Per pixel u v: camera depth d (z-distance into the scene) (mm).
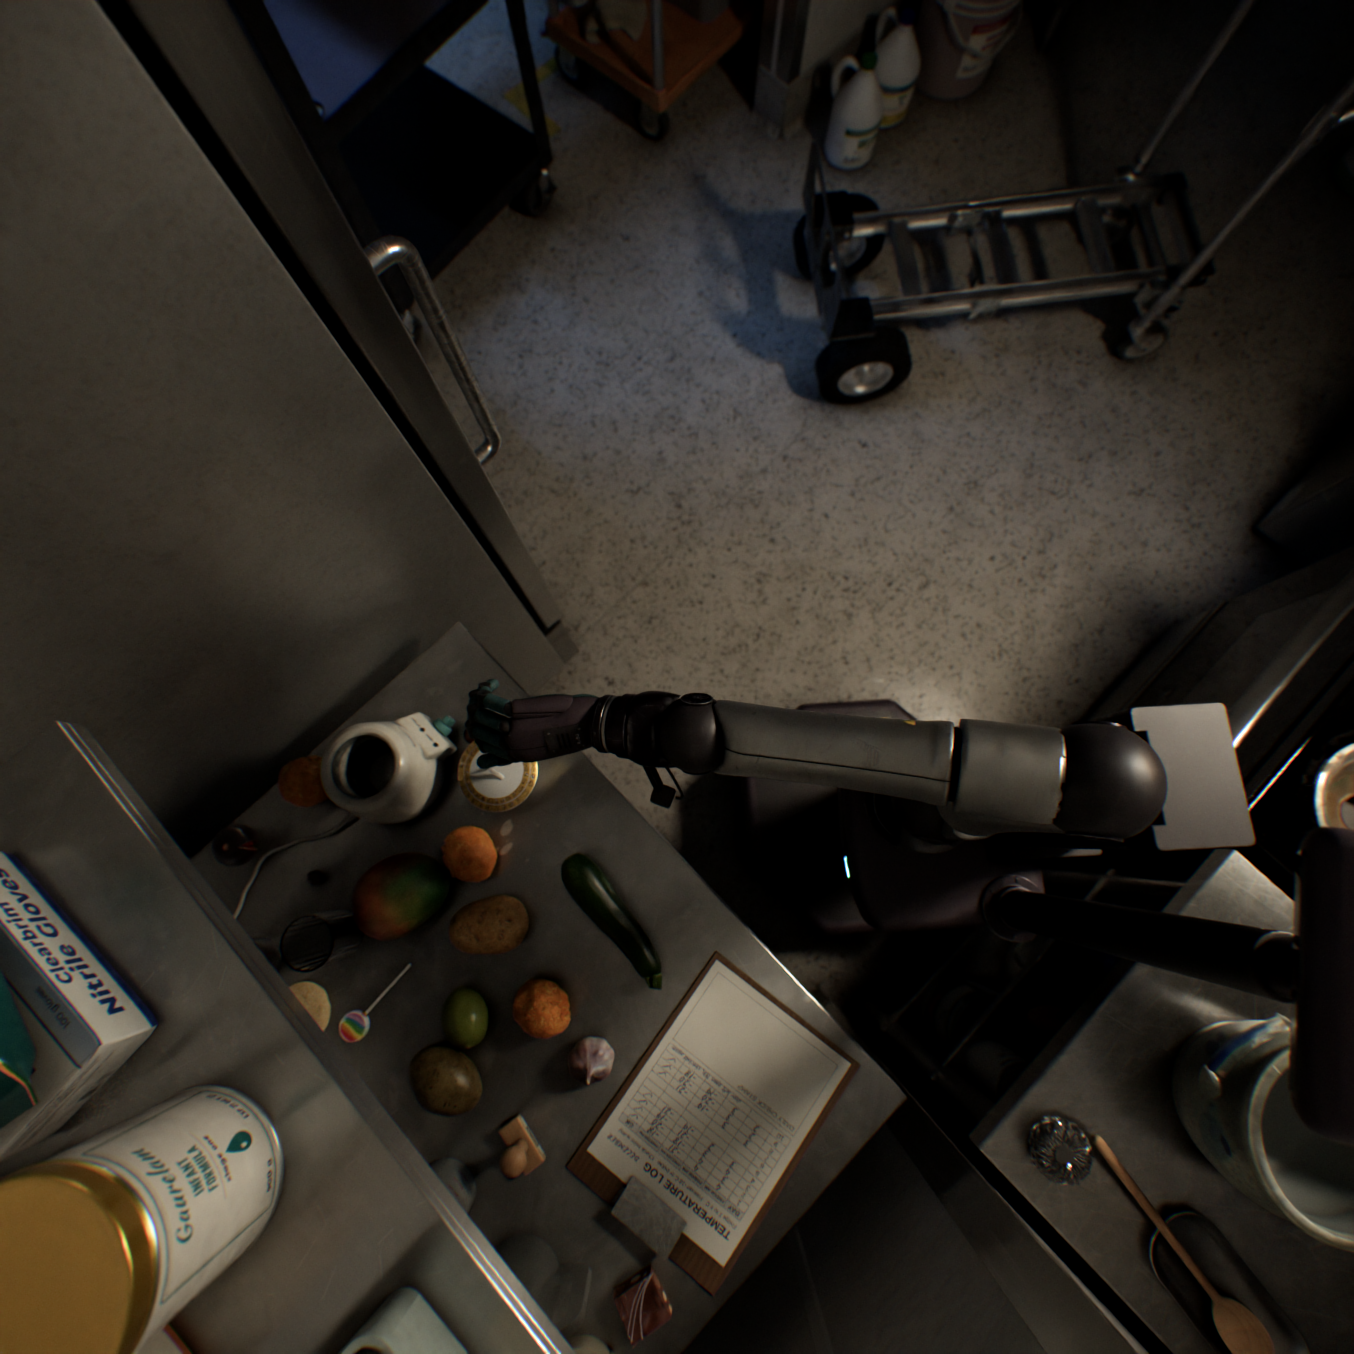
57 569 605
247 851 962
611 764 1926
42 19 371
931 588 2011
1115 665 1952
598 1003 958
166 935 586
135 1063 565
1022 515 2052
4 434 500
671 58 2185
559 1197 910
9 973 525
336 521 815
